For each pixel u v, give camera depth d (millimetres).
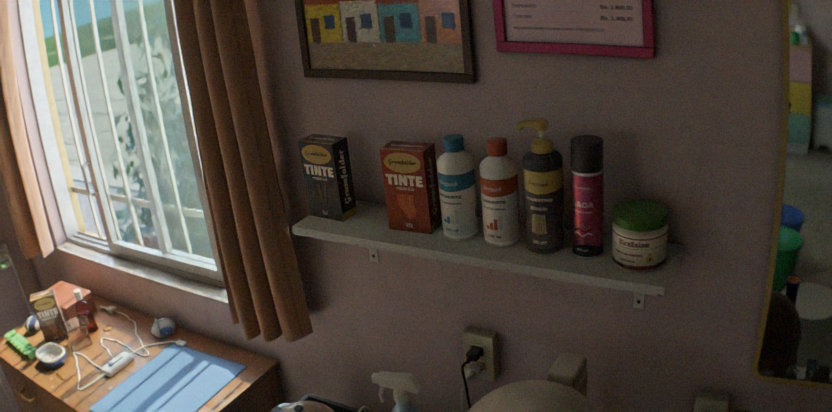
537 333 1462
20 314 2604
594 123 1223
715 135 1113
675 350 1305
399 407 1483
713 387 1288
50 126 2353
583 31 1159
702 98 1101
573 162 1161
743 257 1163
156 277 2140
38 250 2337
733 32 1028
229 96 1456
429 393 1696
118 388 1846
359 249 1627
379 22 1358
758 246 1139
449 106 1362
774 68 1012
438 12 1285
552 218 1219
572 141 1154
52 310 2083
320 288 1746
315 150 1437
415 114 1409
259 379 1881
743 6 1001
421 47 1333
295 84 1537
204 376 1877
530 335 1473
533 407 1118
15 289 2576
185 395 1799
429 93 1374
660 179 1197
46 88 2323
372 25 1368
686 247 1217
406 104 1411
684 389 1325
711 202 1160
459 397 1650
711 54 1064
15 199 2220
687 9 1056
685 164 1161
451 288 1533
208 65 1442
